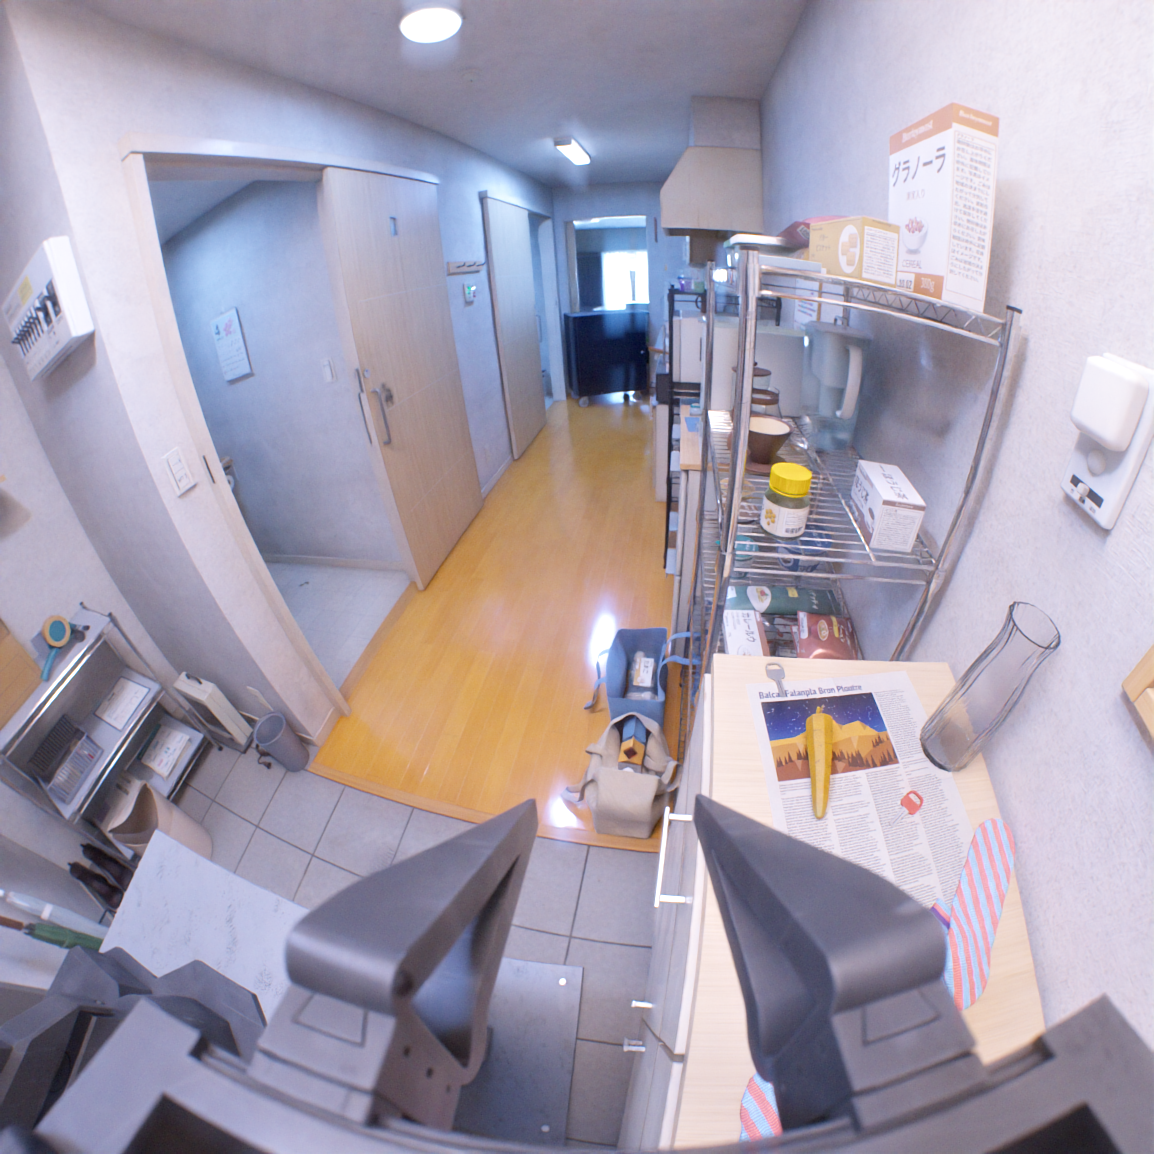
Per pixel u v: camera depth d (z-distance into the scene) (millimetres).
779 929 56
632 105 1459
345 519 2241
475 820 1297
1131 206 123
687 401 2195
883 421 769
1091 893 173
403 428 1895
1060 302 244
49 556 875
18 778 664
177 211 986
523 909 1070
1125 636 209
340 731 1567
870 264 342
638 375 4355
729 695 519
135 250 519
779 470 552
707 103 1308
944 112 207
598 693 1698
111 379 597
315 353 1649
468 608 2120
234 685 1385
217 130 557
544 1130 535
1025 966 195
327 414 1846
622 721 1418
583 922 1037
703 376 1139
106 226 421
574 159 2327
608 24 728
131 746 1232
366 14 496
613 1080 661
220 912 280
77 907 596
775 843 78
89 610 1052
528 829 107
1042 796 280
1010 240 287
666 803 1260
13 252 352
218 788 1297
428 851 79
